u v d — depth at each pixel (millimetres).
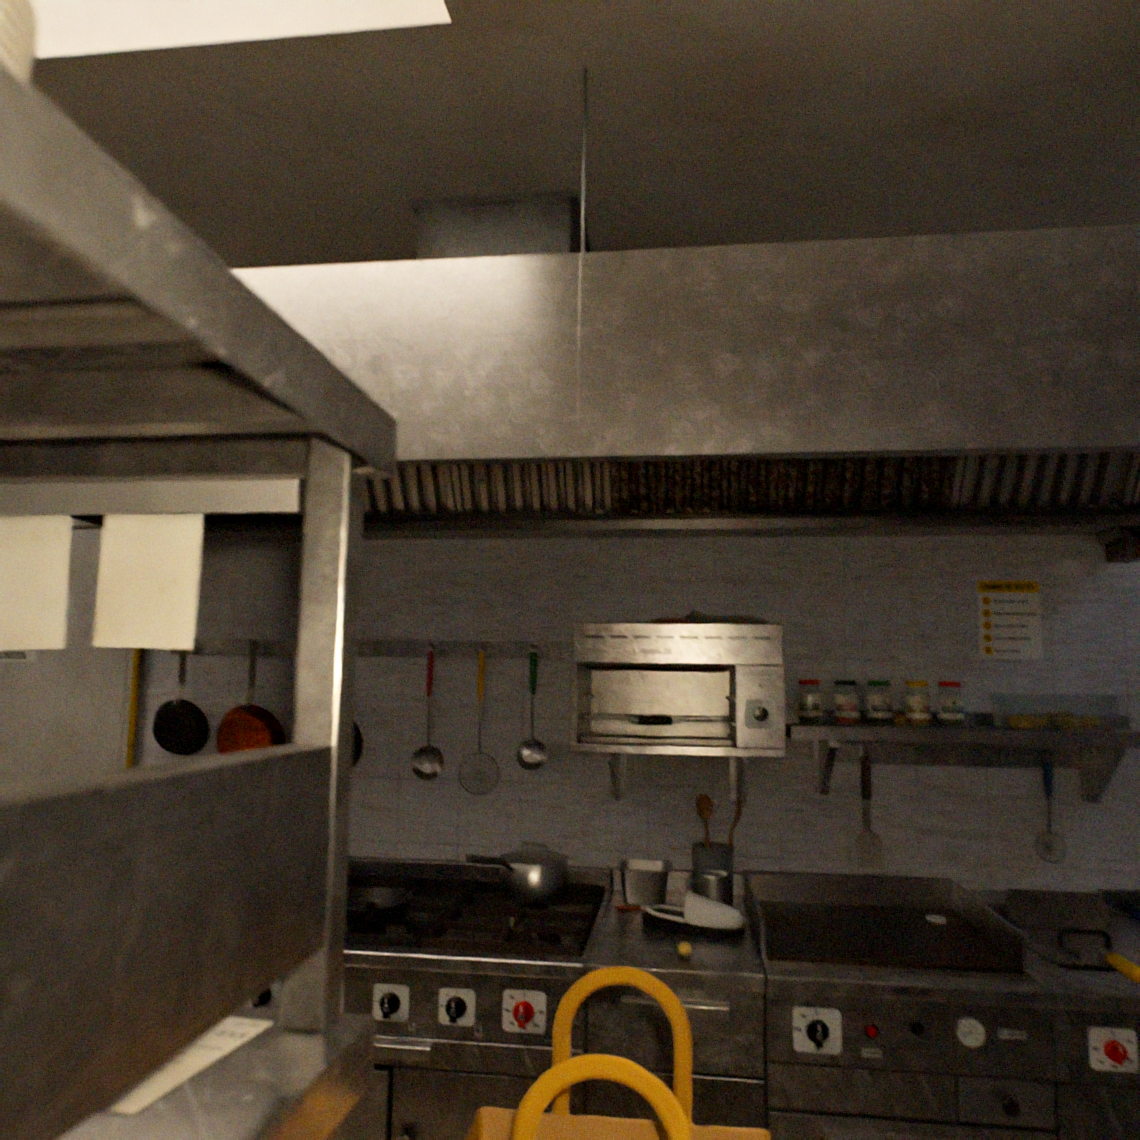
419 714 2875
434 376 1898
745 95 2091
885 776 2664
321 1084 473
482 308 1902
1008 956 2093
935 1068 1886
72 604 3085
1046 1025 1868
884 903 2555
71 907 309
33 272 298
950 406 1747
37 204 266
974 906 2339
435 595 2915
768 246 1834
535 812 2788
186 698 2987
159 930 361
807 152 2311
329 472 567
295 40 1933
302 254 2909
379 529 2795
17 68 402
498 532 2785
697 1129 806
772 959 2072
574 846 2760
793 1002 1938
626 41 1921
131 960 343
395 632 2918
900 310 1783
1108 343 1721
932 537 2728
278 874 467
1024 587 2671
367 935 2118
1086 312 1734
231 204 2608
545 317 1880
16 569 632
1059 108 2121
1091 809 2578
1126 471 2514
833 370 1786
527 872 2451
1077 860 2567
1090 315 1732
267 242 2832
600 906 2528
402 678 2897
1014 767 2619
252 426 492
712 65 1991
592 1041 1987
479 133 2251
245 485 610
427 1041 2029
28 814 289
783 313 1813
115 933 333
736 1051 1945
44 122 269
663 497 2698
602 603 2839
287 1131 432
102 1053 326
